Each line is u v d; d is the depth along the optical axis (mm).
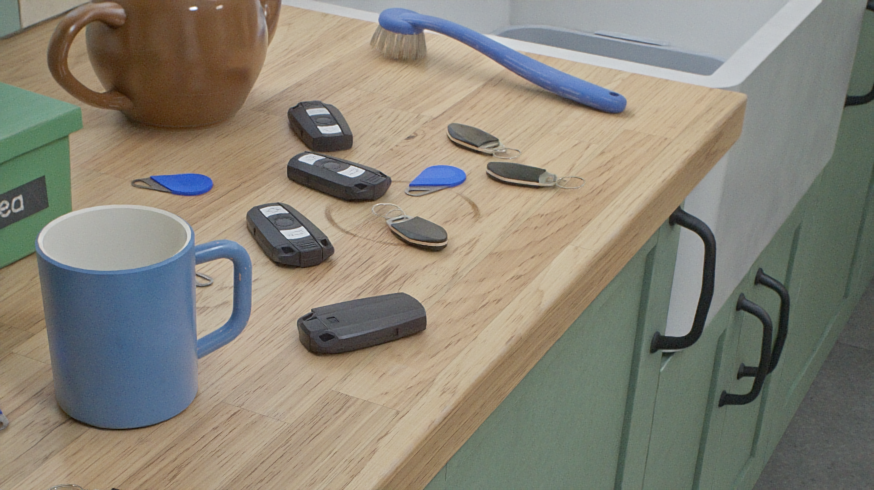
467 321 883
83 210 779
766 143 1436
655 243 1239
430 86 1225
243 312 799
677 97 1216
